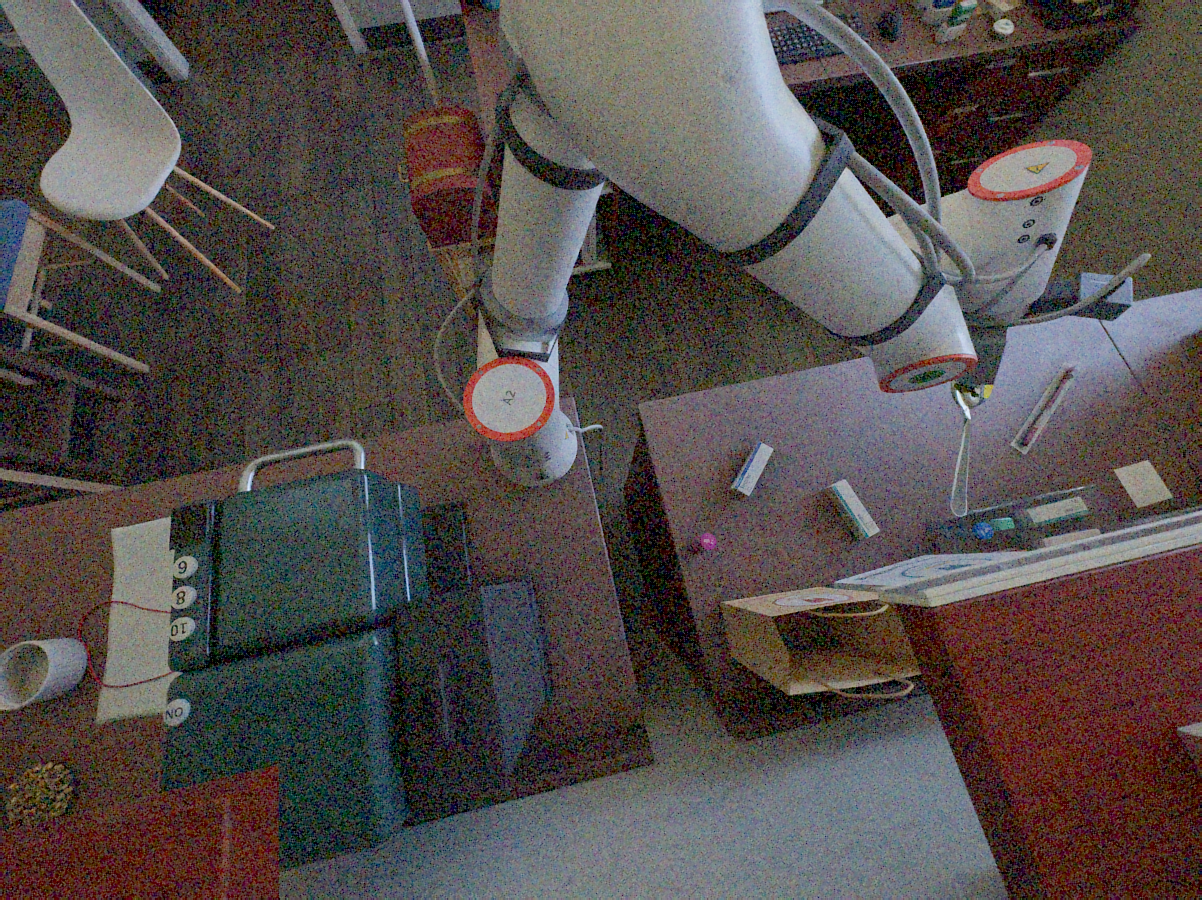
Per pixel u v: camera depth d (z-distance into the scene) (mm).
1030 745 161
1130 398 737
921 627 183
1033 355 761
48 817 562
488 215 1341
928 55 1193
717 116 174
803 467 706
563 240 398
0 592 657
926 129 1464
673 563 766
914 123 213
